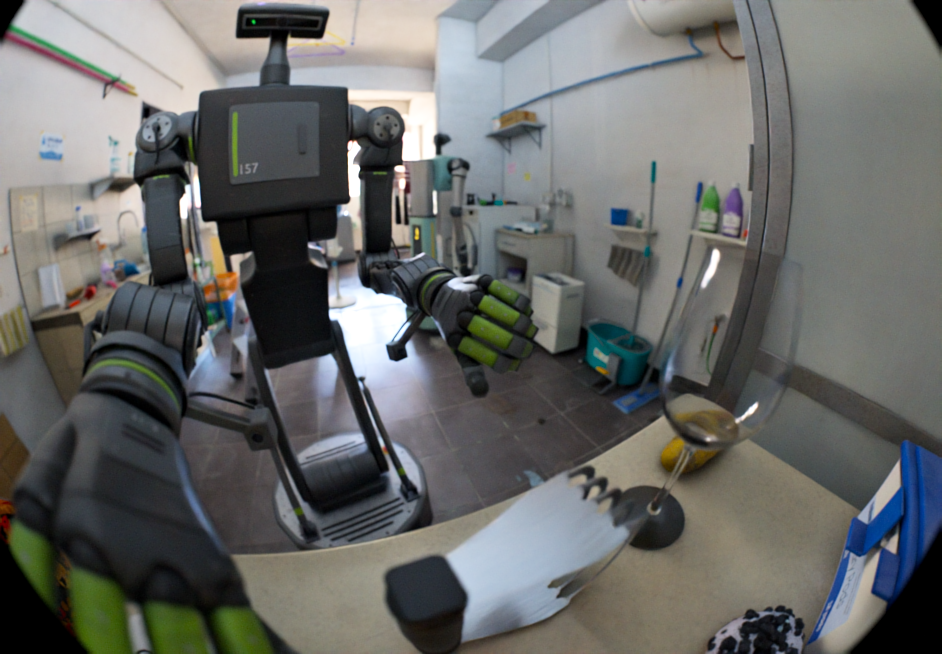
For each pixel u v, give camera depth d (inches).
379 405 60.67
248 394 54.45
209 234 155.56
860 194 5.03
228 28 64.75
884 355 4.30
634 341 64.11
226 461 39.31
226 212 15.83
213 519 27.40
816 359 7.68
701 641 2.53
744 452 8.63
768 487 6.51
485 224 96.53
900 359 3.45
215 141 14.01
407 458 36.12
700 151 46.85
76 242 28.49
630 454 10.18
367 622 4.41
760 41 6.76
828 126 5.58
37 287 16.91
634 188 65.01
